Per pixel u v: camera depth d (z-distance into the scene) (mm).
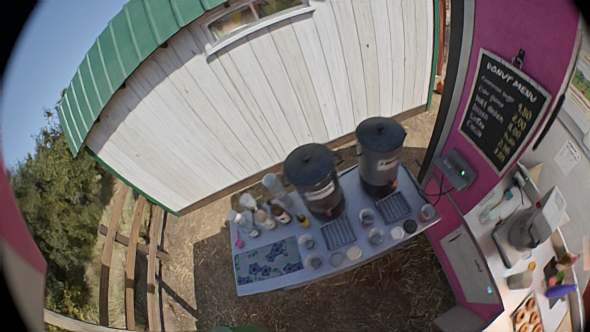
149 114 1315
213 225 2371
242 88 1517
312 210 961
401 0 1070
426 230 1260
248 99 1623
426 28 1325
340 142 2436
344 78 1716
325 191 783
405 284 1319
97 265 2591
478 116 439
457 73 465
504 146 358
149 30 738
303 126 2074
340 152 2431
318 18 1178
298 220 1055
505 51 215
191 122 1584
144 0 563
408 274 1362
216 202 2608
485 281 555
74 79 597
